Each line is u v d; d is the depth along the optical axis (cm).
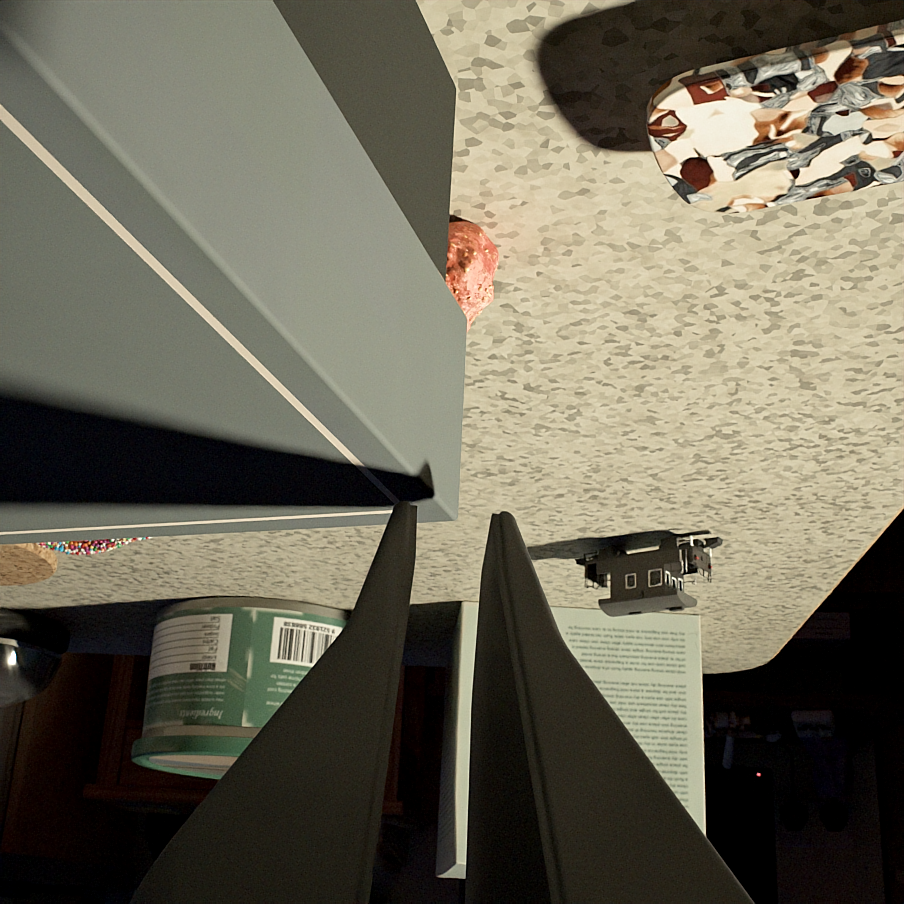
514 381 32.3
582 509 41.9
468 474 39.2
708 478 38.4
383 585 14.3
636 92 20.7
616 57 19.9
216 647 55.4
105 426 15.0
